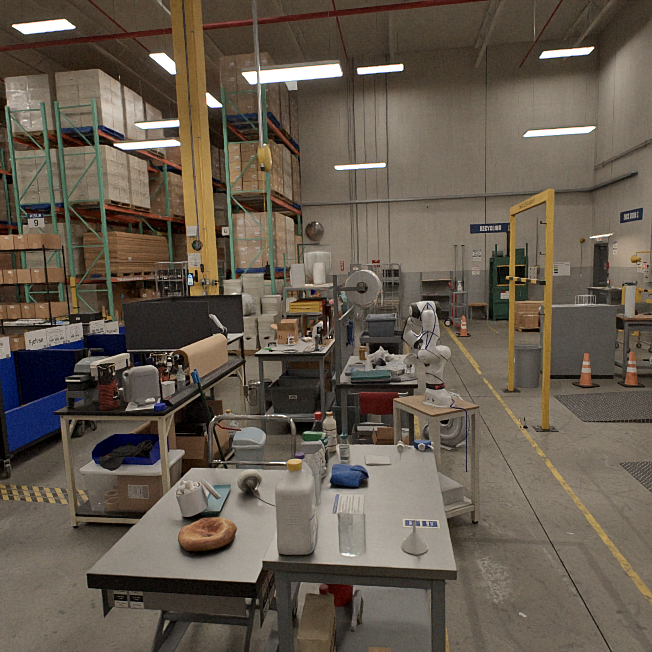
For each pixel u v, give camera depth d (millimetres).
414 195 15304
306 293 12575
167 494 2326
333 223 15748
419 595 2388
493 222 15092
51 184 12743
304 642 1658
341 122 15319
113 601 1775
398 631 2159
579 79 14273
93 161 12542
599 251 14527
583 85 14279
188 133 8064
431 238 15400
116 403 3419
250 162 11996
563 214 14795
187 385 3839
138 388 3406
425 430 4975
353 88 15076
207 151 8295
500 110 14663
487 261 15262
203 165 8111
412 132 15075
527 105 14546
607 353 7244
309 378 5845
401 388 3662
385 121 15140
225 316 7418
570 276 14992
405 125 15077
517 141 14708
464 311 15549
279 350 5347
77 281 13143
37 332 5949
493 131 14763
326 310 3967
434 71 14770
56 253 12960
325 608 1799
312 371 6213
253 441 3926
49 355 5541
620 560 2936
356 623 2126
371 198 15490
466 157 14958
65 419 3427
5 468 4483
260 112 5447
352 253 15789
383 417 5000
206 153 8249
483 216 15109
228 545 1879
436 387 3318
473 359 9064
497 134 14758
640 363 7325
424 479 2045
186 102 8004
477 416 3302
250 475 2288
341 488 1989
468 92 14718
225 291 11217
